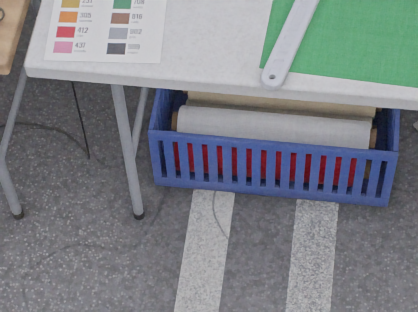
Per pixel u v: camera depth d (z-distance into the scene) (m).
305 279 2.536
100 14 2.033
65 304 2.523
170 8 2.036
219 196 2.665
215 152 2.518
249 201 2.656
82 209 2.660
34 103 2.838
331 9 2.021
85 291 2.540
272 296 2.516
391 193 2.654
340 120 2.581
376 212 2.627
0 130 2.795
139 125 2.491
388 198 2.590
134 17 2.026
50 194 2.686
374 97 1.918
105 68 1.965
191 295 2.524
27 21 2.989
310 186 2.590
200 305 2.509
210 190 2.675
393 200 2.643
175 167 2.617
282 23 2.006
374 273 2.539
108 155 2.742
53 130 2.790
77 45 1.995
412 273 2.535
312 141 2.571
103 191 2.685
